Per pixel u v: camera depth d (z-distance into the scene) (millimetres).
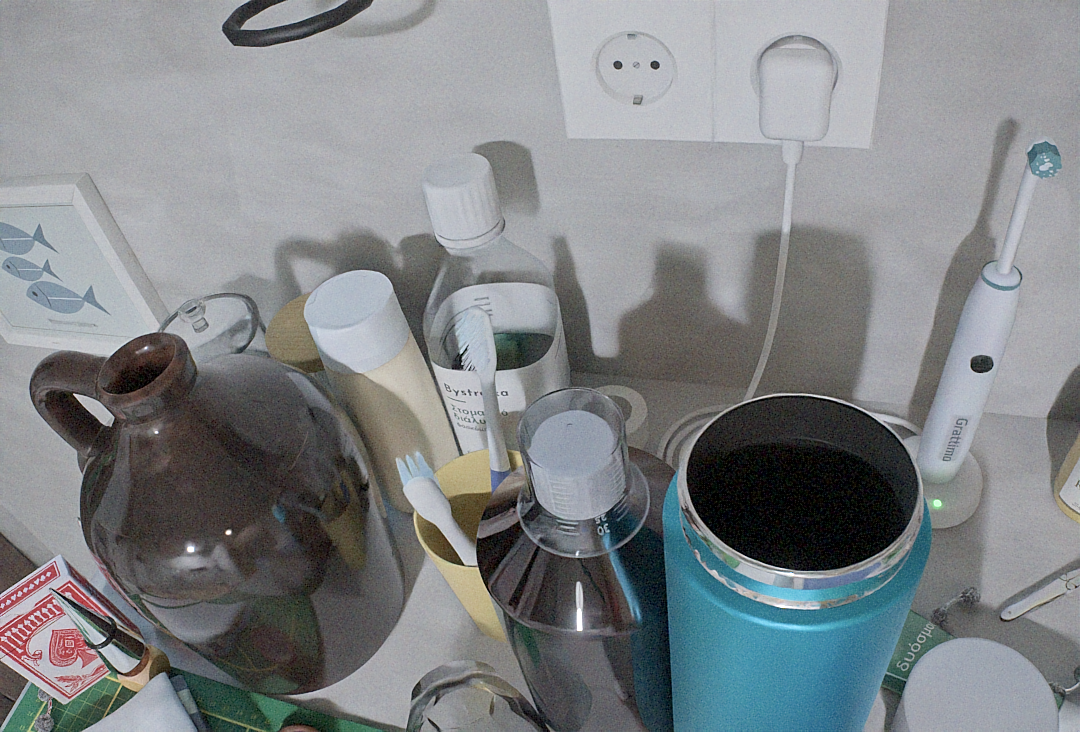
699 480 235
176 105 500
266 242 577
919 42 347
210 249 600
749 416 225
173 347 340
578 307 541
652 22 370
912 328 473
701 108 397
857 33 344
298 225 555
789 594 184
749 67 373
